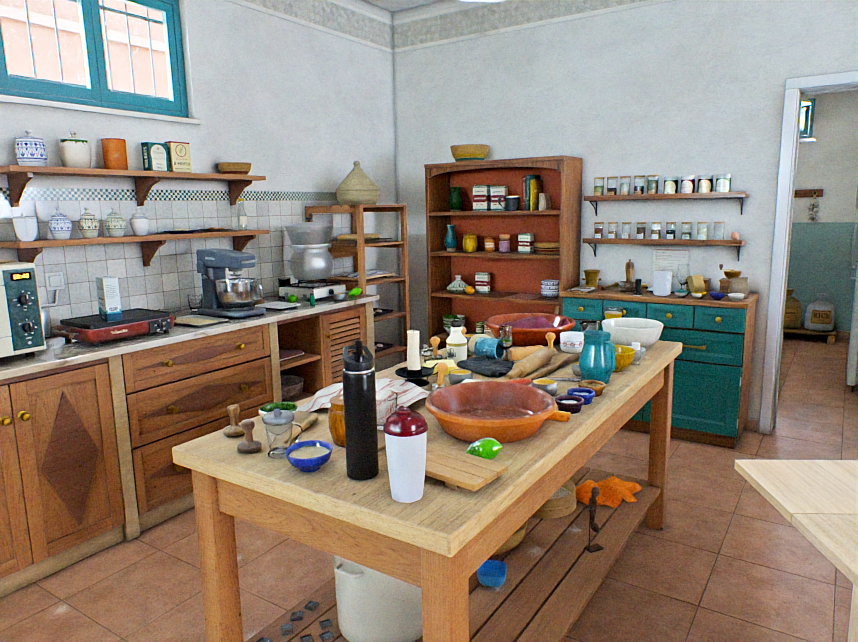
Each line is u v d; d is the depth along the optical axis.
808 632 2.120
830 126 6.331
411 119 4.998
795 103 3.555
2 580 2.394
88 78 3.128
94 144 3.110
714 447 3.714
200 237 3.402
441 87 4.804
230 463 1.501
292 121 4.175
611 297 3.866
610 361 2.077
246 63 3.829
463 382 2.045
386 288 5.178
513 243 4.661
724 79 3.743
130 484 2.763
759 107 3.666
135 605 2.330
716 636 2.106
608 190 4.114
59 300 3.028
